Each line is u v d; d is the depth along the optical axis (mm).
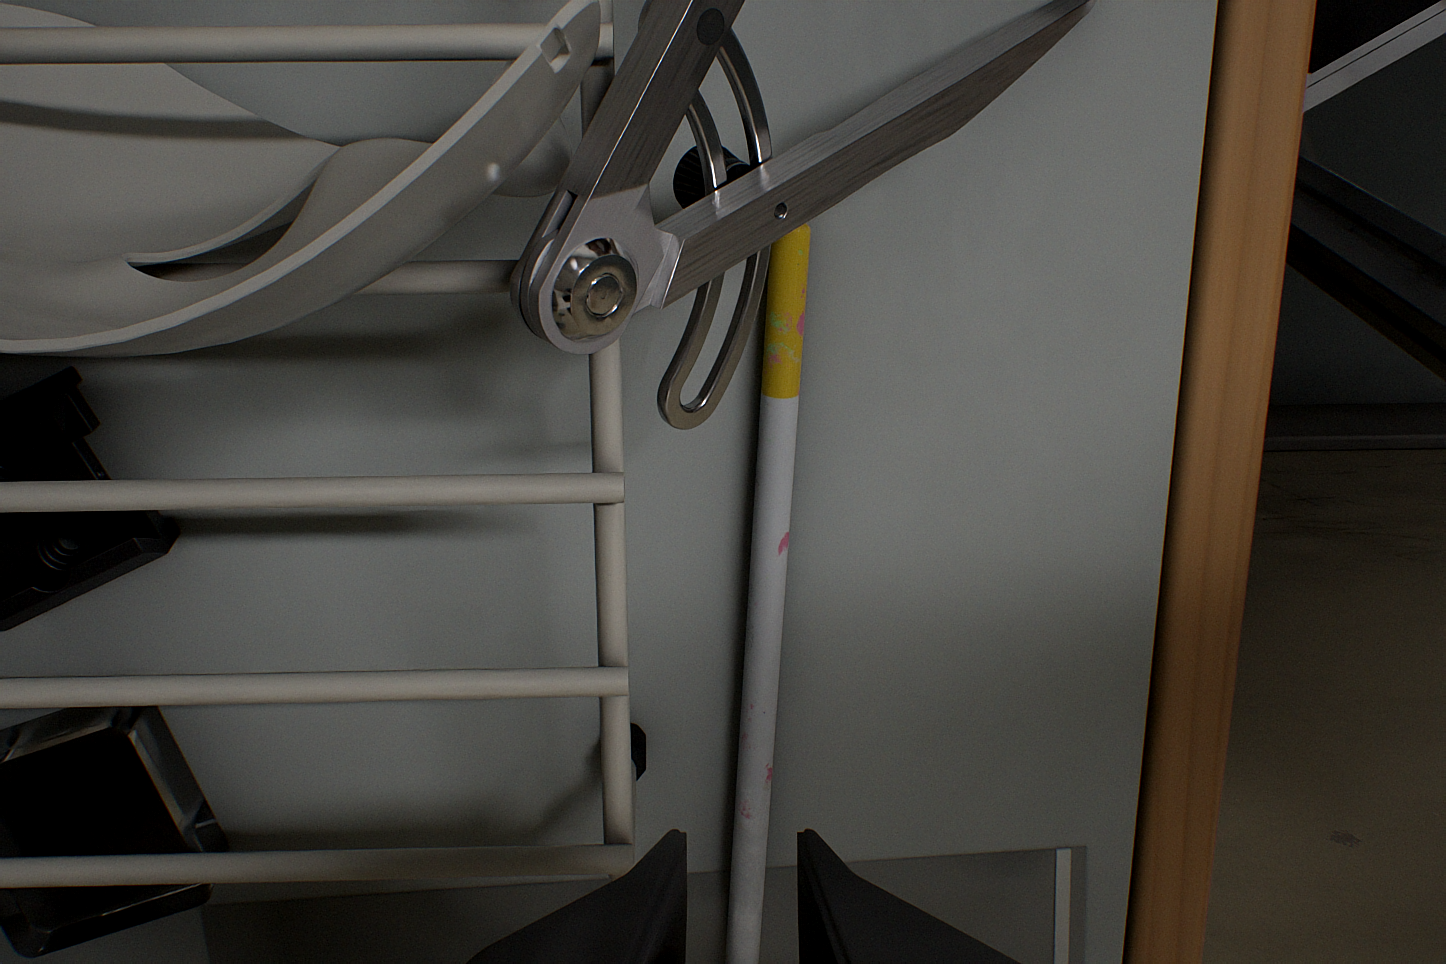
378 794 415
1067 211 369
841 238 369
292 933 428
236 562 392
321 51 284
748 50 354
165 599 395
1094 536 397
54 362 373
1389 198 1294
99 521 376
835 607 401
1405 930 746
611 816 346
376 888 425
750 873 414
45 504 311
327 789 414
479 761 413
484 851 343
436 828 419
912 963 199
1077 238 371
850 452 387
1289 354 1336
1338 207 885
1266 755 882
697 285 301
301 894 425
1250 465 392
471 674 329
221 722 407
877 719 412
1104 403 385
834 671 407
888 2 352
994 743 416
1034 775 419
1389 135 1277
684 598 399
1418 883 778
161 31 283
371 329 373
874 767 417
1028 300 376
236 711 406
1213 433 389
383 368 376
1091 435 388
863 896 228
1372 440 1283
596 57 287
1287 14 356
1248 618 1028
